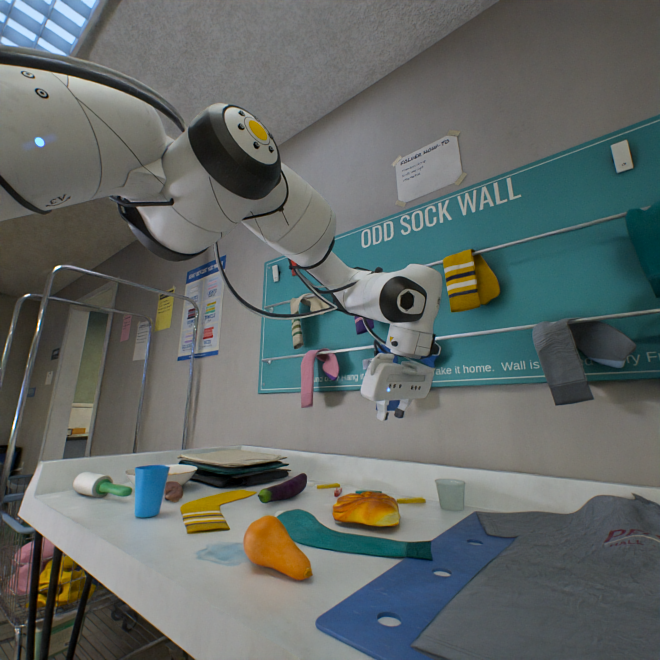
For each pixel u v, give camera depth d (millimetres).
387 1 1239
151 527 696
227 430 1697
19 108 247
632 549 526
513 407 946
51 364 3884
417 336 691
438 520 752
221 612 410
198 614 432
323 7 1259
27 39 1331
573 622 374
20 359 4499
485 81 1202
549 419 889
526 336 945
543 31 1108
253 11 1273
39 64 208
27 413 4096
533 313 946
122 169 328
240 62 1461
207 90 1591
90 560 640
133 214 419
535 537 626
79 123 281
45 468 985
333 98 1628
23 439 3973
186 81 1548
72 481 1010
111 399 2649
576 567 506
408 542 610
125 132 318
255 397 1617
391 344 701
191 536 649
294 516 759
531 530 660
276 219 487
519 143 1083
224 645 394
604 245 876
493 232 1060
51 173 271
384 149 1430
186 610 447
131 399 2431
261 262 1801
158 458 1223
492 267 1040
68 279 3954
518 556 545
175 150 362
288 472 1264
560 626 367
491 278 997
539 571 493
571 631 358
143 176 352
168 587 482
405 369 713
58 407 3554
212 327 1958
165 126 1796
